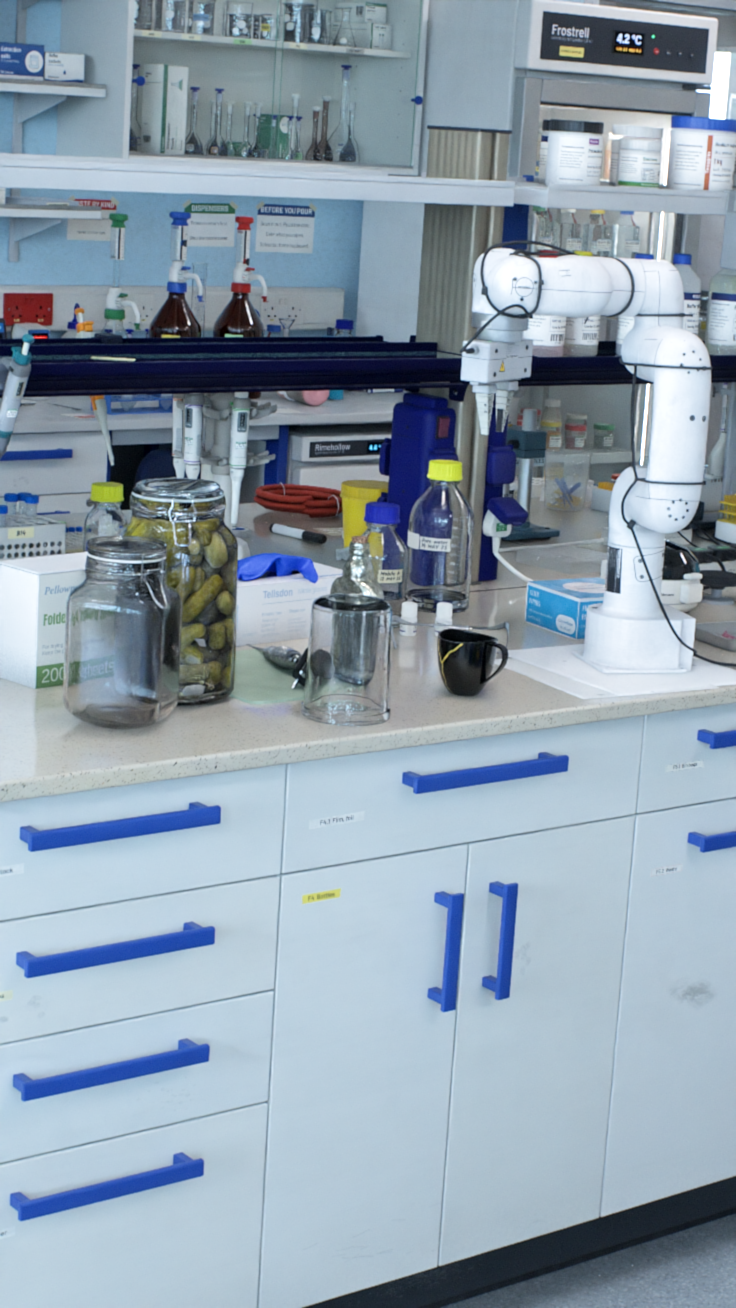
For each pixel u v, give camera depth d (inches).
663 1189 139.13
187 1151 116.93
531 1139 131.49
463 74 257.65
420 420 152.41
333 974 120.27
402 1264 127.48
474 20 255.47
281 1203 121.35
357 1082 122.78
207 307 263.69
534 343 153.85
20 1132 110.66
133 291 257.52
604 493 189.97
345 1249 124.72
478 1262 135.27
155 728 115.00
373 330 273.89
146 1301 117.32
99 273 257.03
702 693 130.07
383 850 120.57
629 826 131.02
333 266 275.49
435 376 149.38
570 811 128.03
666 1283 138.64
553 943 129.33
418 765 120.81
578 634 140.84
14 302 248.70
